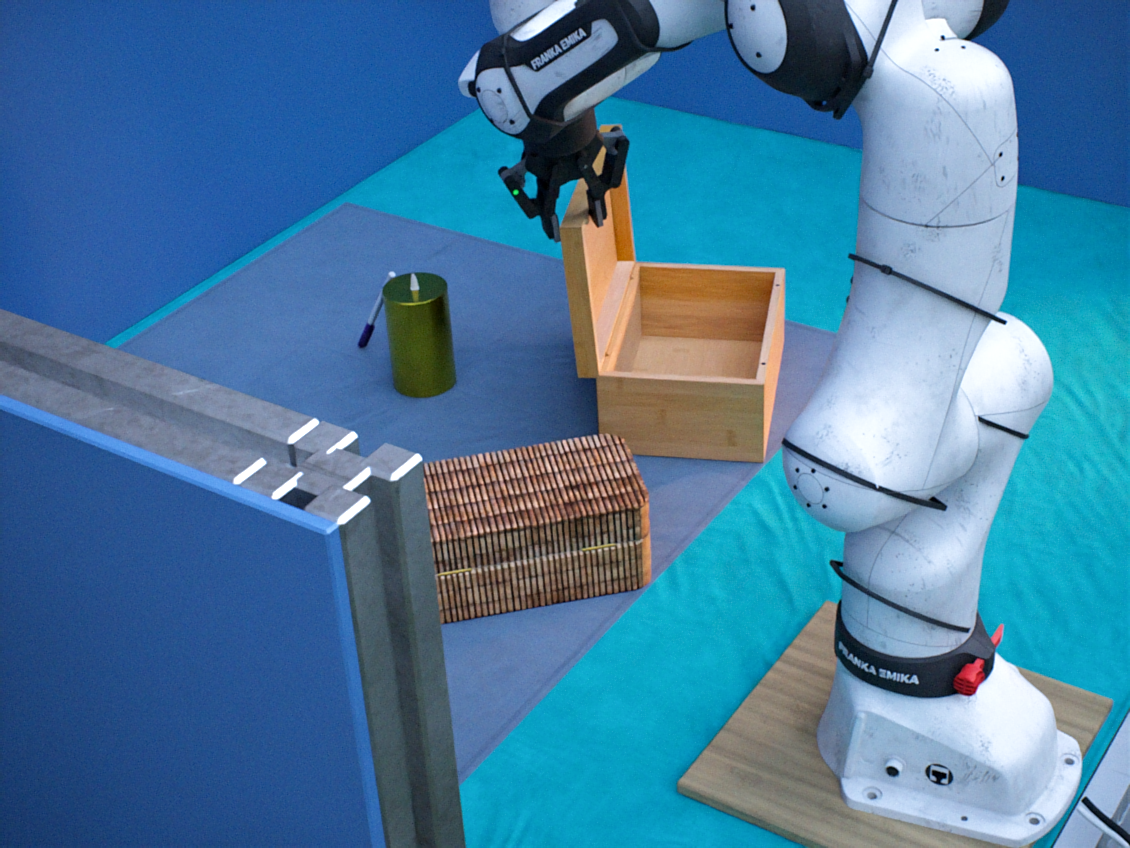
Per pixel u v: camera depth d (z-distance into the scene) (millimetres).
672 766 1584
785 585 1787
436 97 2713
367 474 540
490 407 2088
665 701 1655
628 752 1602
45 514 597
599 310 2043
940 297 1278
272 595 544
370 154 2615
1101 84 2359
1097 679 1647
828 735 1556
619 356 2033
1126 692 1630
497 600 1761
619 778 1576
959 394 1351
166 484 548
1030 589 1761
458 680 1694
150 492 555
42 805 705
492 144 2698
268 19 2360
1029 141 2457
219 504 537
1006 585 1768
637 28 1423
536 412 2073
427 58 2669
